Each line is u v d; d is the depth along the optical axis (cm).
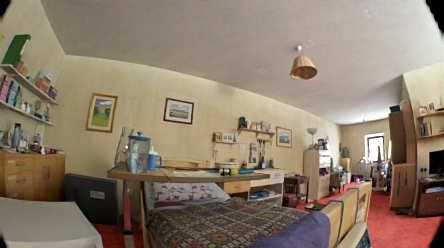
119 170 58.6
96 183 151.0
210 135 257.3
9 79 42.8
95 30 128.4
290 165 341.9
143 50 183.7
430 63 66.7
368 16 81.2
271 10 117.2
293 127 367.0
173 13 126.7
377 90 213.2
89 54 170.9
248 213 73.0
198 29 151.5
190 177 62.6
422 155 93.9
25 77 66.8
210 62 217.5
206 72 246.5
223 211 76.2
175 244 44.5
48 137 134.8
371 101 269.4
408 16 44.9
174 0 110.5
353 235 26.9
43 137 129.9
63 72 153.9
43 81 101.4
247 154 286.3
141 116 210.3
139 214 184.6
